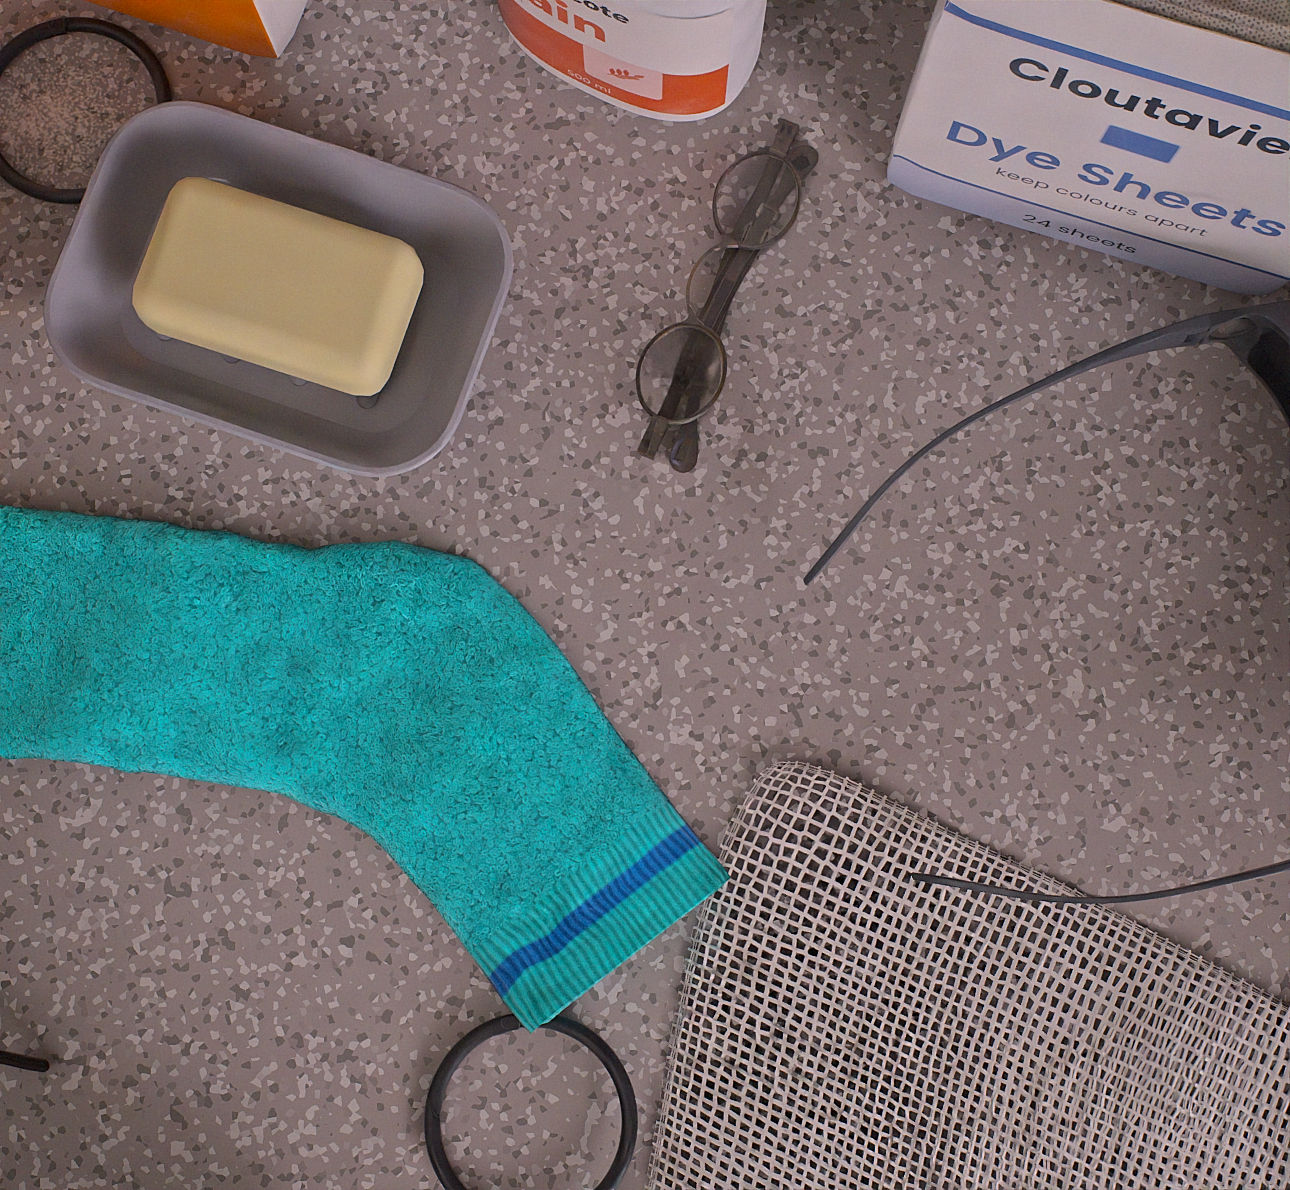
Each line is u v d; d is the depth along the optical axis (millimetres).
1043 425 539
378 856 520
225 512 535
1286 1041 510
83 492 536
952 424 539
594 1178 507
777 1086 510
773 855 515
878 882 519
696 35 492
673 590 532
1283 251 507
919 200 550
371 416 533
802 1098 510
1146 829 521
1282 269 519
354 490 536
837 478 537
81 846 520
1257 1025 510
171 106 529
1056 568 533
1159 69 435
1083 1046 507
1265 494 536
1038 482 537
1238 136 452
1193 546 534
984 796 523
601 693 527
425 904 518
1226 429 539
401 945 516
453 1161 507
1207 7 430
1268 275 525
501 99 554
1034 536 534
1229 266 527
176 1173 507
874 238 548
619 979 515
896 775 524
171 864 520
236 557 523
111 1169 507
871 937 517
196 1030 513
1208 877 519
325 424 532
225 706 517
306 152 530
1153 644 529
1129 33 425
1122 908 518
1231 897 518
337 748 516
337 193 540
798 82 555
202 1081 511
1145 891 519
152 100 554
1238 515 535
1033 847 520
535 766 513
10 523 525
